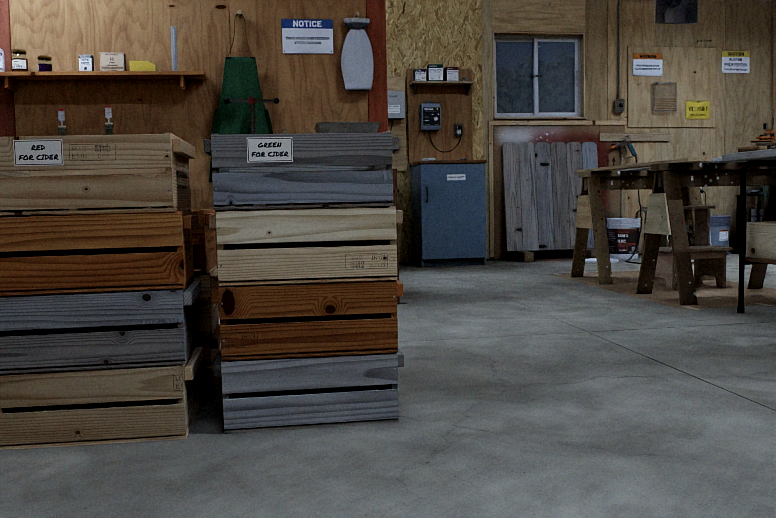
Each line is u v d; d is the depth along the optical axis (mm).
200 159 4169
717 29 6801
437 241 6102
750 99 6909
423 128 6364
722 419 1787
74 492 1416
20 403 1670
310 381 1787
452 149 6392
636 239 6441
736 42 6841
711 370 2291
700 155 6877
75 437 1695
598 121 6681
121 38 4052
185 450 1653
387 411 1823
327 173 1752
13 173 1797
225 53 4142
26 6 3963
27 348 1657
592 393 2060
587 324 3183
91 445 1698
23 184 1635
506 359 2526
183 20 4094
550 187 6587
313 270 1760
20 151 1628
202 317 2091
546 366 2406
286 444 1682
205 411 1966
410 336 2998
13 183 1632
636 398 1996
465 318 3422
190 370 1742
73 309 1668
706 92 6822
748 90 6899
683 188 4885
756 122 6938
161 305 1701
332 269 1765
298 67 4210
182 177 1833
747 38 6855
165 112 4120
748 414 1821
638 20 6678
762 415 1809
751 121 6929
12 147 1625
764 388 2061
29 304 1650
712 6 6776
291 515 1296
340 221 1757
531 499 1341
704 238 4487
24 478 1493
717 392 2034
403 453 1605
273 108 4207
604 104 6694
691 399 1971
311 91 4232
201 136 4160
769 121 6957
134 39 4062
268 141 1727
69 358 1675
